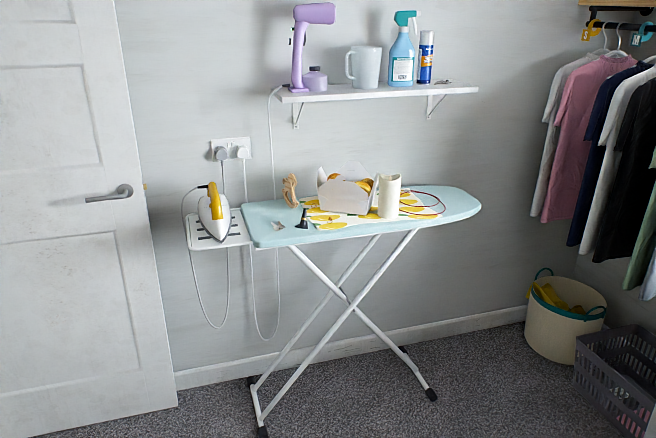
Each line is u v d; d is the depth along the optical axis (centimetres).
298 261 213.8
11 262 168.1
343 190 175.1
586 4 195.7
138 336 192.1
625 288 174.4
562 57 211.6
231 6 166.9
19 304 174.6
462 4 189.7
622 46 218.1
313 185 201.7
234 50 172.6
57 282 175.4
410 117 202.2
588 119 199.4
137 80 167.5
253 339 223.2
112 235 174.5
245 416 207.3
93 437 197.3
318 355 235.9
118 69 153.6
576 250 260.0
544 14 201.2
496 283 252.8
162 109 173.5
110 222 171.6
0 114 150.0
